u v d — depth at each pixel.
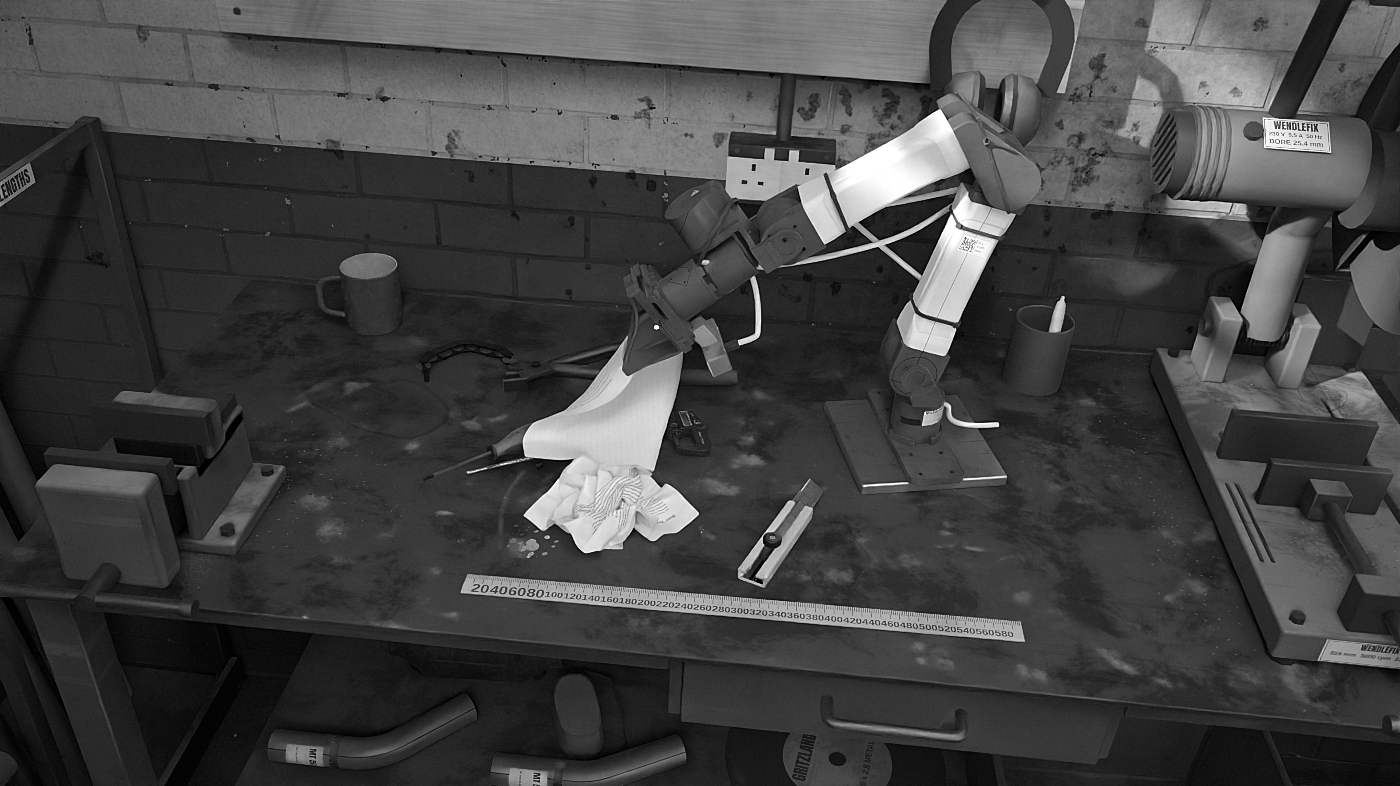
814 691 1.247
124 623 2.295
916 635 1.244
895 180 1.300
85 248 1.838
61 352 1.952
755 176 1.618
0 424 1.906
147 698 2.265
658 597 1.274
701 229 1.320
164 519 1.173
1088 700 1.183
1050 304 1.732
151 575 1.182
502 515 1.379
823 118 1.612
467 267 1.792
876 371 1.682
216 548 1.294
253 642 2.290
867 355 1.718
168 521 1.181
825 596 1.288
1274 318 1.539
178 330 1.906
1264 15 1.485
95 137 1.686
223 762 2.163
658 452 1.466
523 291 1.805
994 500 1.444
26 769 1.877
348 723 1.976
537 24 1.511
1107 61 1.534
